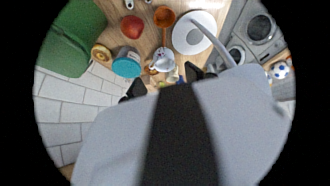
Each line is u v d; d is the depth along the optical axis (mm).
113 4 62
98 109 217
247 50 469
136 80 83
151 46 229
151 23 140
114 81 341
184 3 86
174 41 201
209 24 126
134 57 199
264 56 255
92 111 185
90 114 173
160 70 285
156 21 125
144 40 197
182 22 133
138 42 200
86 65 73
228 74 57
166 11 105
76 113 119
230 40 704
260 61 328
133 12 98
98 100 224
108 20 94
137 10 96
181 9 103
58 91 67
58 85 67
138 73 254
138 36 137
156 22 125
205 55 289
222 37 765
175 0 80
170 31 173
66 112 85
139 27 114
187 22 132
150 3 78
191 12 101
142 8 94
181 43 210
